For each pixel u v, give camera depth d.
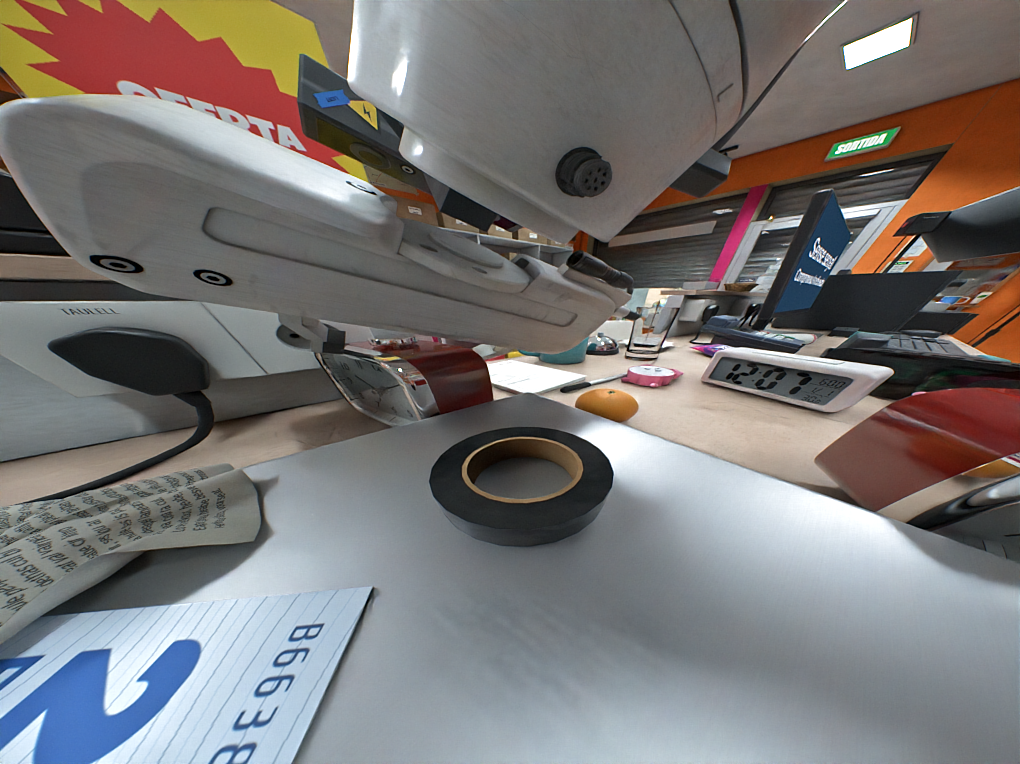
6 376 0.157
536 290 0.126
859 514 0.084
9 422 0.167
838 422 0.238
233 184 0.061
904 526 0.080
